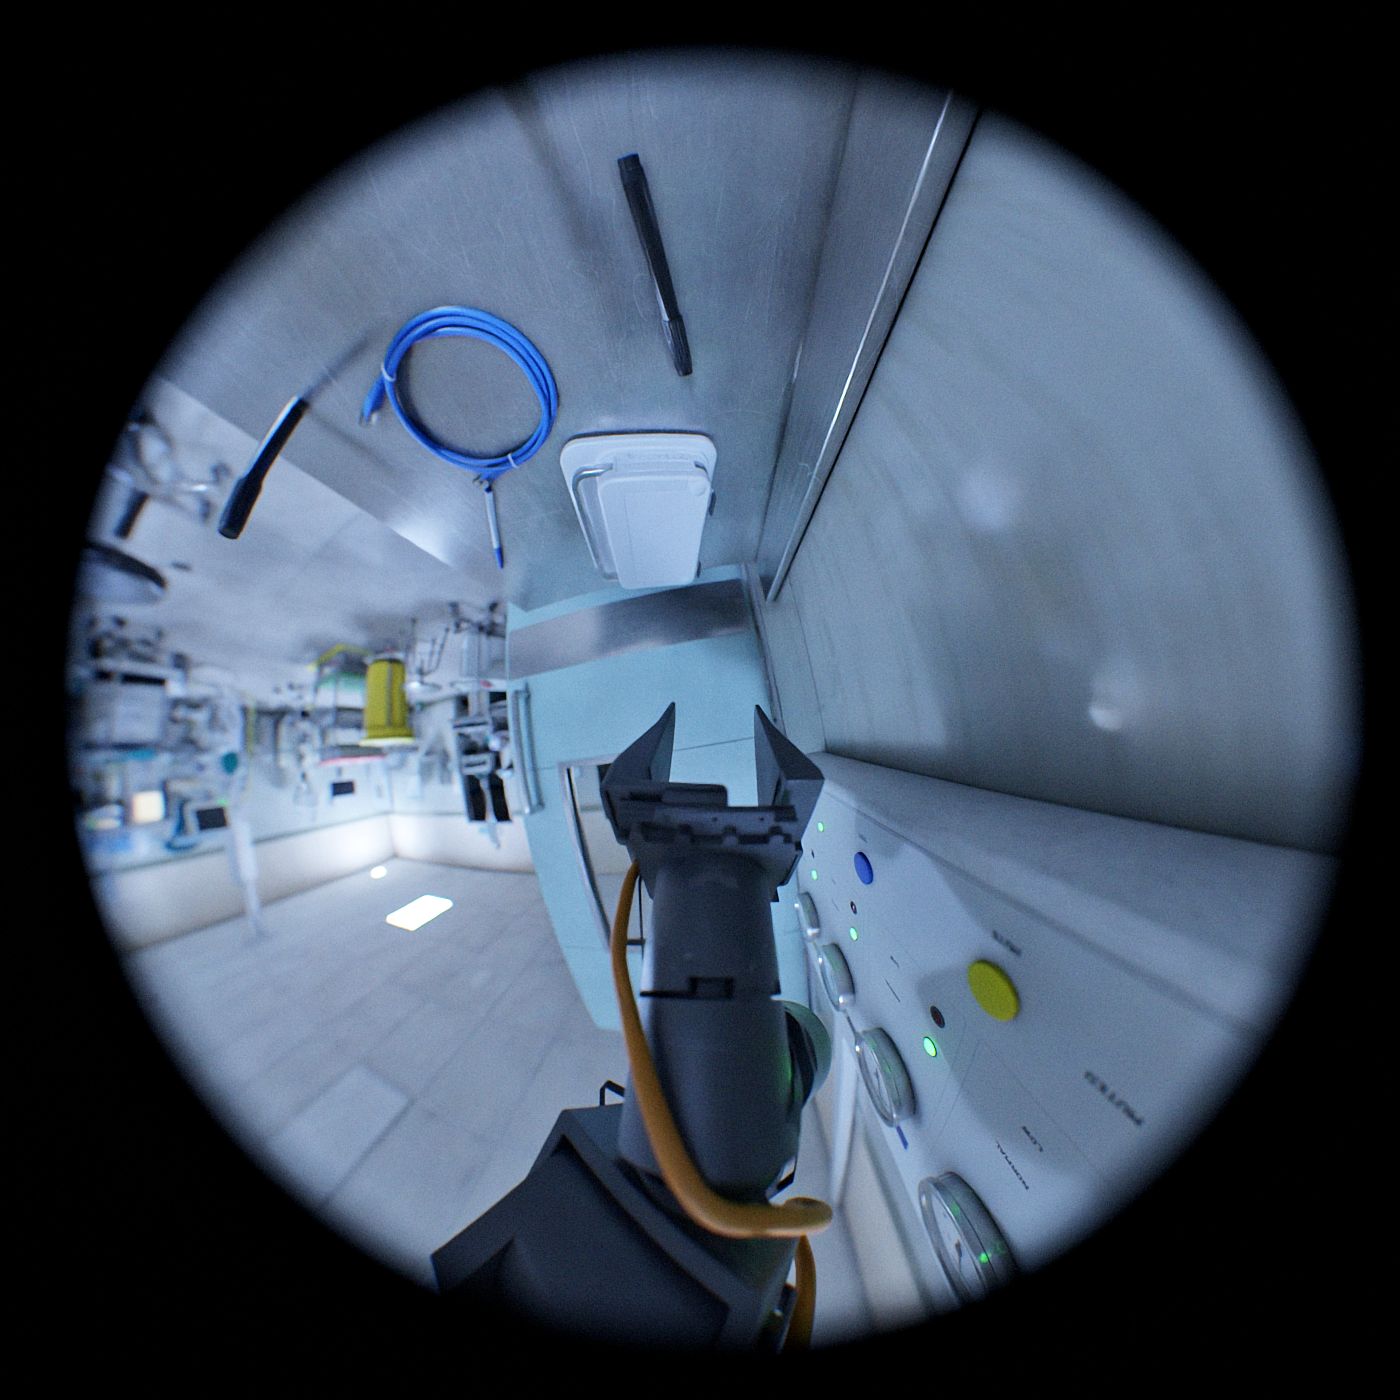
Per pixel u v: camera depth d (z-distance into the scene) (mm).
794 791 119
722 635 614
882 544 152
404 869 2583
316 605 718
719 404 169
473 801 5329
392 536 696
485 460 156
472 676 1780
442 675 2419
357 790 2462
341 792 2177
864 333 69
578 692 606
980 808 83
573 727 598
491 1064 555
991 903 50
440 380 79
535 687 609
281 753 1342
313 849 1568
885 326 62
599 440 175
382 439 90
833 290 64
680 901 87
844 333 79
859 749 243
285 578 464
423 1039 530
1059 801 61
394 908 1632
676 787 112
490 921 1825
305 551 455
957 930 62
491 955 1381
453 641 1810
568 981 1260
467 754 5457
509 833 3018
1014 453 51
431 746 3147
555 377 115
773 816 101
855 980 145
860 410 118
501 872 2923
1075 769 55
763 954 72
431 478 146
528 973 1275
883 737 199
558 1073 610
